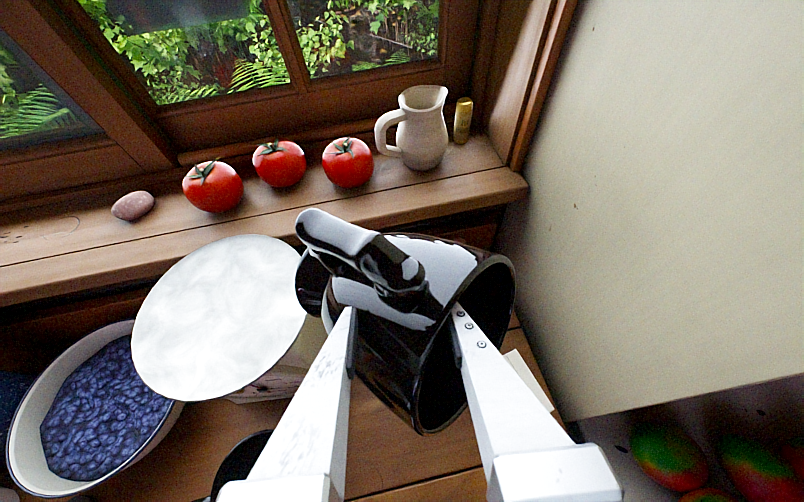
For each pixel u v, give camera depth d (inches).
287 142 15.85
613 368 12.60
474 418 4.08
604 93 10.17
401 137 15.55
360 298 5.76
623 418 17.96
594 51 10.21
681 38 7.55
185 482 16.15
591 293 12.98
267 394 16.71
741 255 7.25
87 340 17.75
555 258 15.15
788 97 5.92
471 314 8.15
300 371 13.79
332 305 6.35
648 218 9.51
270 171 15.43
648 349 10.59
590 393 14.61
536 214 16.06
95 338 17.95
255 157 15.59
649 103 8.70
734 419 17.60
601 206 11.37
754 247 6.96
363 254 4.02
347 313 5.38
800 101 5.77
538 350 19.26
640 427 16.09
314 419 3.71
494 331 7.76
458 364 4.62
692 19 7.23
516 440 3.30
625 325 11.43
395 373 5.04
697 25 7.15
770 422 17.41
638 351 11.06
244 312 12.55
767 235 6.68
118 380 17.32
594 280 12.62
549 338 17.50
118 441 15.47
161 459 16.78
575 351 15.13
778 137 6.18
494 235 22.72
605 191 11.02
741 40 6.43
